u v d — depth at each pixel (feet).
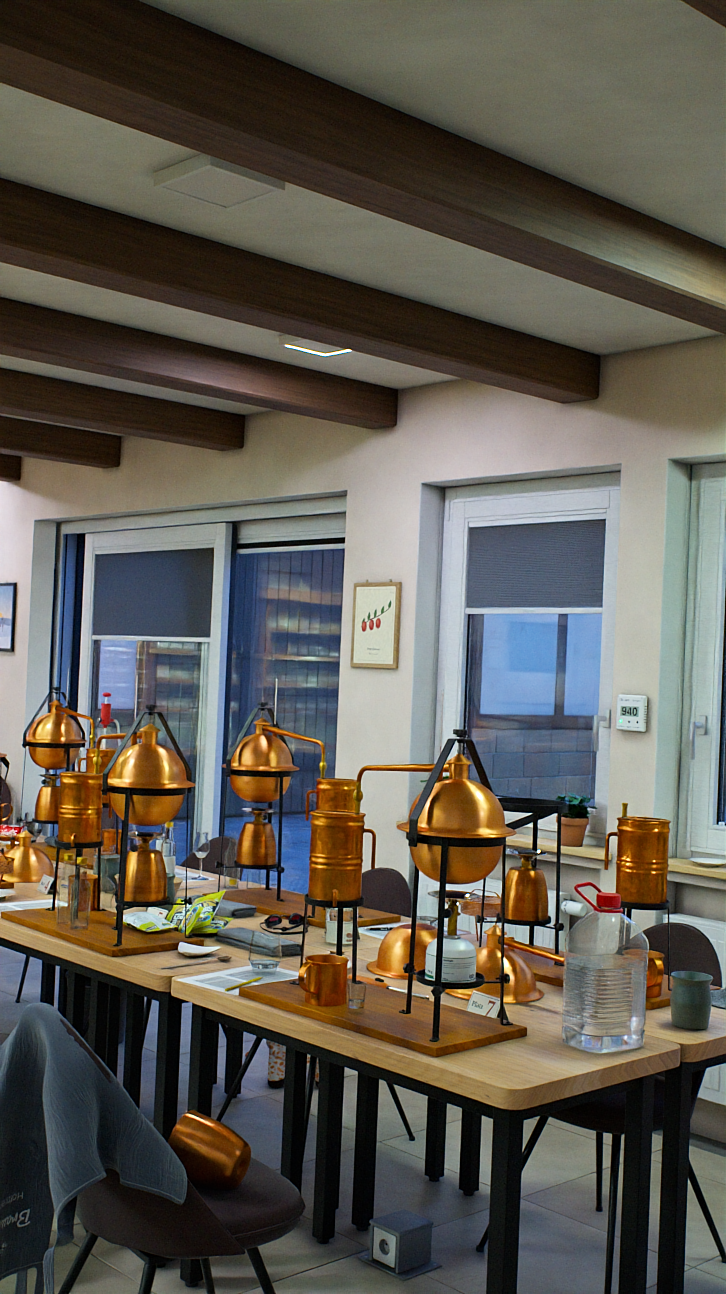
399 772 18.853
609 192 11.077
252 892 15.458
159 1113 11.673
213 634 22.777
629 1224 9.902
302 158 9.171
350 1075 17.414
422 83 9.177
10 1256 8.957
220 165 10.601
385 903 15.552
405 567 18.927
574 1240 12.598
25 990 21.127
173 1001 11.680
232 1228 8.805
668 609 15.954
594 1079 9.237
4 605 26.818
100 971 12.468
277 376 17.725
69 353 15.692
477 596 18.521
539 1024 10.388
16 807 26.274
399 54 8.761
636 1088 9.876
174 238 12.490
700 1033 10.325
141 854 12.560
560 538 17.533
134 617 24.538
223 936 12.984
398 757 18.878
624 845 11.428
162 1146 8.509
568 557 17.463
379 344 14.341
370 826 19.224
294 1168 12.614
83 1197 8.967
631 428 16.281
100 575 25.431
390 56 8.795
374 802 19.185
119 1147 8.448
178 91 8.393
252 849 15.100
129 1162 8.392
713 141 9.950
